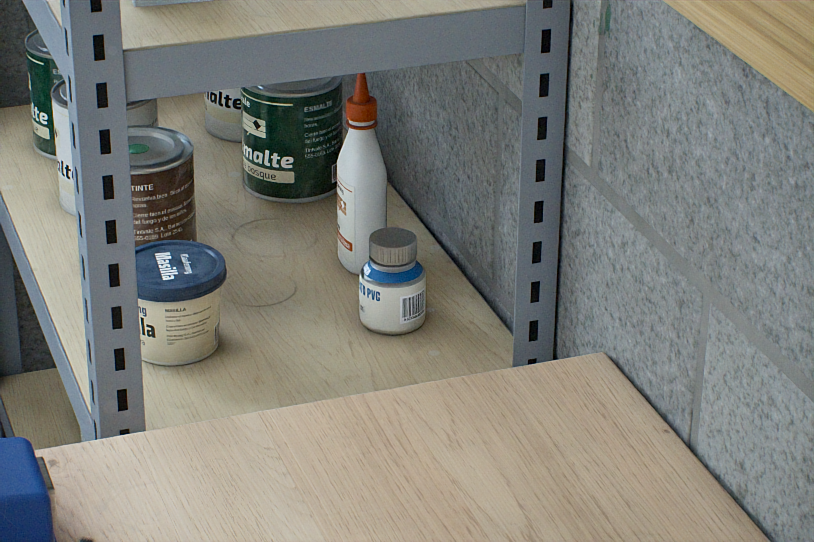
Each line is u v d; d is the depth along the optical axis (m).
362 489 1.456
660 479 1.470
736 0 1.282
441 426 1.533
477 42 1.591
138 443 1.508
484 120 1.840
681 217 1.476
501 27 1.592
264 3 1.585
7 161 2.154
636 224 1.558
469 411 1.552
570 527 1.415
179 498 1.444
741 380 1.422
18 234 2.001
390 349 1.802
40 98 2.134
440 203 1.994
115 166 1.531
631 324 1.591
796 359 1.341
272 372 1.764
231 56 1.525
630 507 1.438
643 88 1.505
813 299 1.307
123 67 1.497
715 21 1.313
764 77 1.325
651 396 1.575
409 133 2.056
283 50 1.538
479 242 1.902
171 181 1.868
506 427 1.532
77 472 1.472
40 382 2.425
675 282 1.502
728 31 1.298
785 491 1.383
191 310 1.746
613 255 1.605
